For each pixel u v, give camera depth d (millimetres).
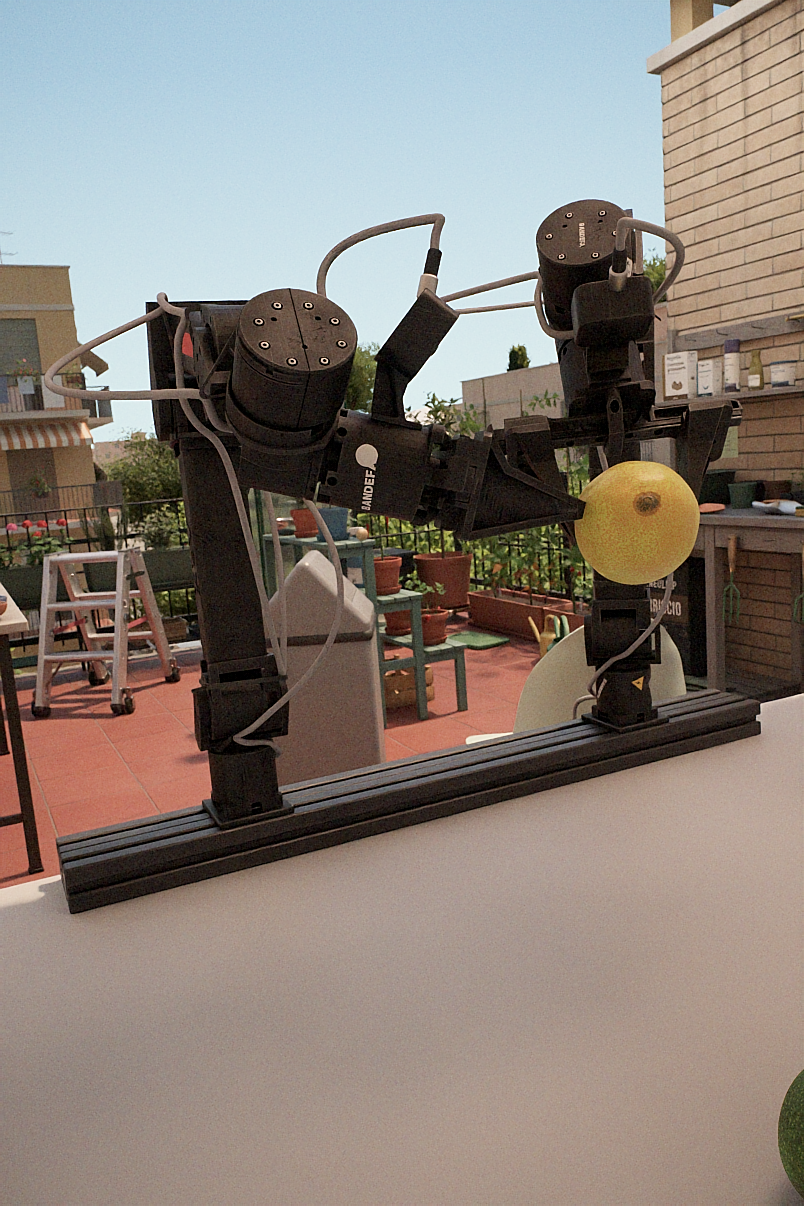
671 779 971
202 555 795
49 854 2868
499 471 531
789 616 3580
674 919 692
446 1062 551
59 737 4148
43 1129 520
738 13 3355
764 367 3526
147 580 4815
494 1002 606
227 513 801
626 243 603
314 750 2836
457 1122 501
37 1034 609
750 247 3501
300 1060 563
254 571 742
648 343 918
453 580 6078
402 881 787
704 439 605
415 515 555
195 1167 483
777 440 3514
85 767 3694
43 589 4580
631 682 1011
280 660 797
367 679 2798
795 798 898
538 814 906
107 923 752
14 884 2674
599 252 600
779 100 3301
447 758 967
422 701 3982
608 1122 493
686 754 1042
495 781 945
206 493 795
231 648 804
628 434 639
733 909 700
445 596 6103
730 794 920
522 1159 472
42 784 3529
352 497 535
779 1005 581
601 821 878
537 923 702
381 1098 524
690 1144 473
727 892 727
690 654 3661
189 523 808
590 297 566
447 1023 588
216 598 799
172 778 3485
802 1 3166
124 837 823
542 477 613
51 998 650
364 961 667
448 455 522
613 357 622
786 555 3552
